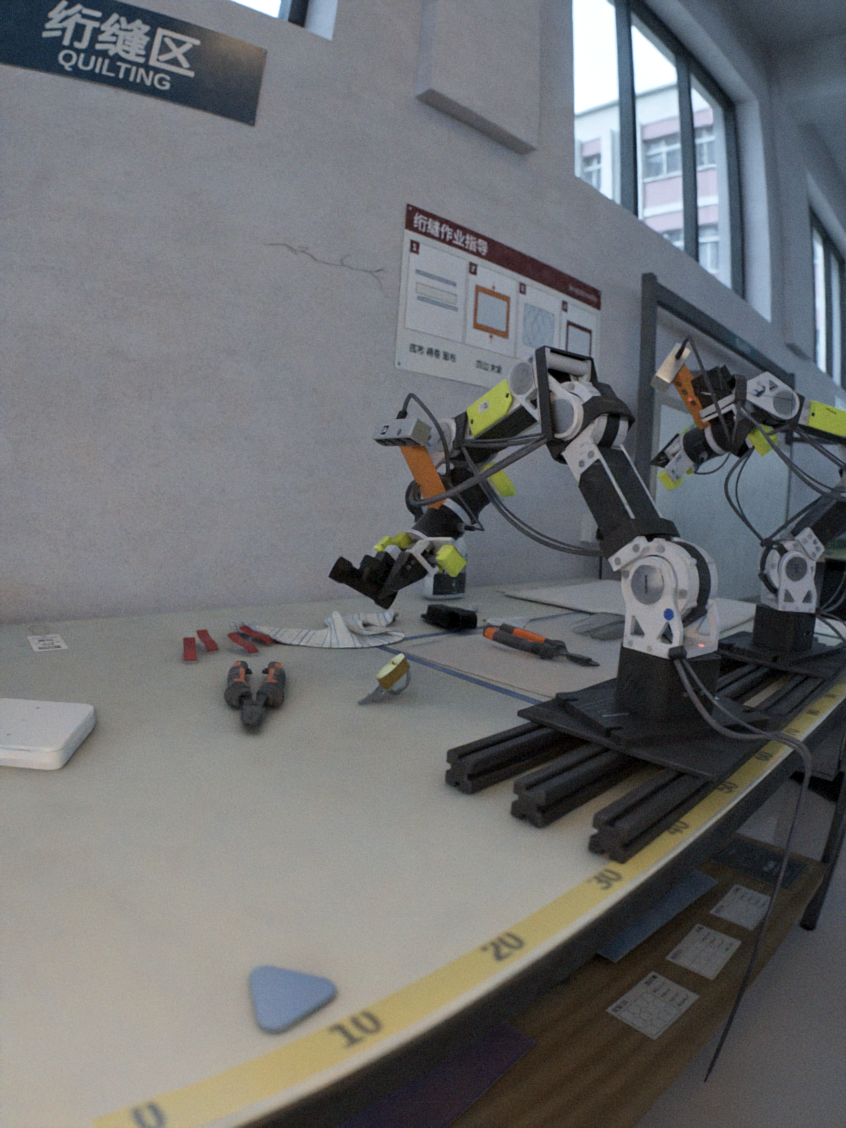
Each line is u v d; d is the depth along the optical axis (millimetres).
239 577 1212
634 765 541
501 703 733
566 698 616
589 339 1859
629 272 1981
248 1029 239
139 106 906
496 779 519
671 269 2175
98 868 343
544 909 349
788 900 1191
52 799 415
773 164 2933
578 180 1747
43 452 928
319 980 272
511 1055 809
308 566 1315
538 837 436
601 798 500
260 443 1202
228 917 320
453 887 371
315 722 636
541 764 566
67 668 721
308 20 1202
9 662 713
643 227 2019
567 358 682
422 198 1369
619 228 1918
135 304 991
